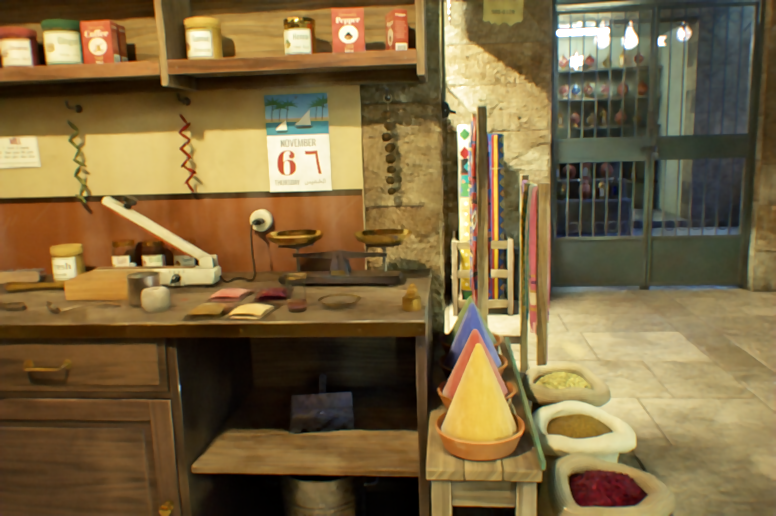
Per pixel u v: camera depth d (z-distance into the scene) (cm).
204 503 173.8
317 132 202.6
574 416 169.4
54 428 164.3
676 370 349.8
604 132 1000.8
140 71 182.0
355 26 179.6
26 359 160.7
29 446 165.7
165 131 207.5
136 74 182.2
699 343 392.9
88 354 159.0
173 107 205.9
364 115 201.3
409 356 212.0
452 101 508.5
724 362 359.4
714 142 504.5
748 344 388.3
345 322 150.4
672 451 261.2
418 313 154.8
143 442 162.7
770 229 504.1
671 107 928.8
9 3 203.3
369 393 208.6
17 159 212.9
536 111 504.2
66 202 214.6
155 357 157.5
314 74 198.8
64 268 198.8
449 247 529.0
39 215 216.2
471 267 282.0
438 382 175.5
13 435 165.5
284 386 217.0
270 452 170.7
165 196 211.2
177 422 160.8
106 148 210.2
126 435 162.7
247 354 212.3
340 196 206.1
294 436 179.6
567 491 139.5
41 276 210.7
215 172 208.4
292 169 205.4
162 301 163.5
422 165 202.1
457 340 174.4
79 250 201.0
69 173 212.8
